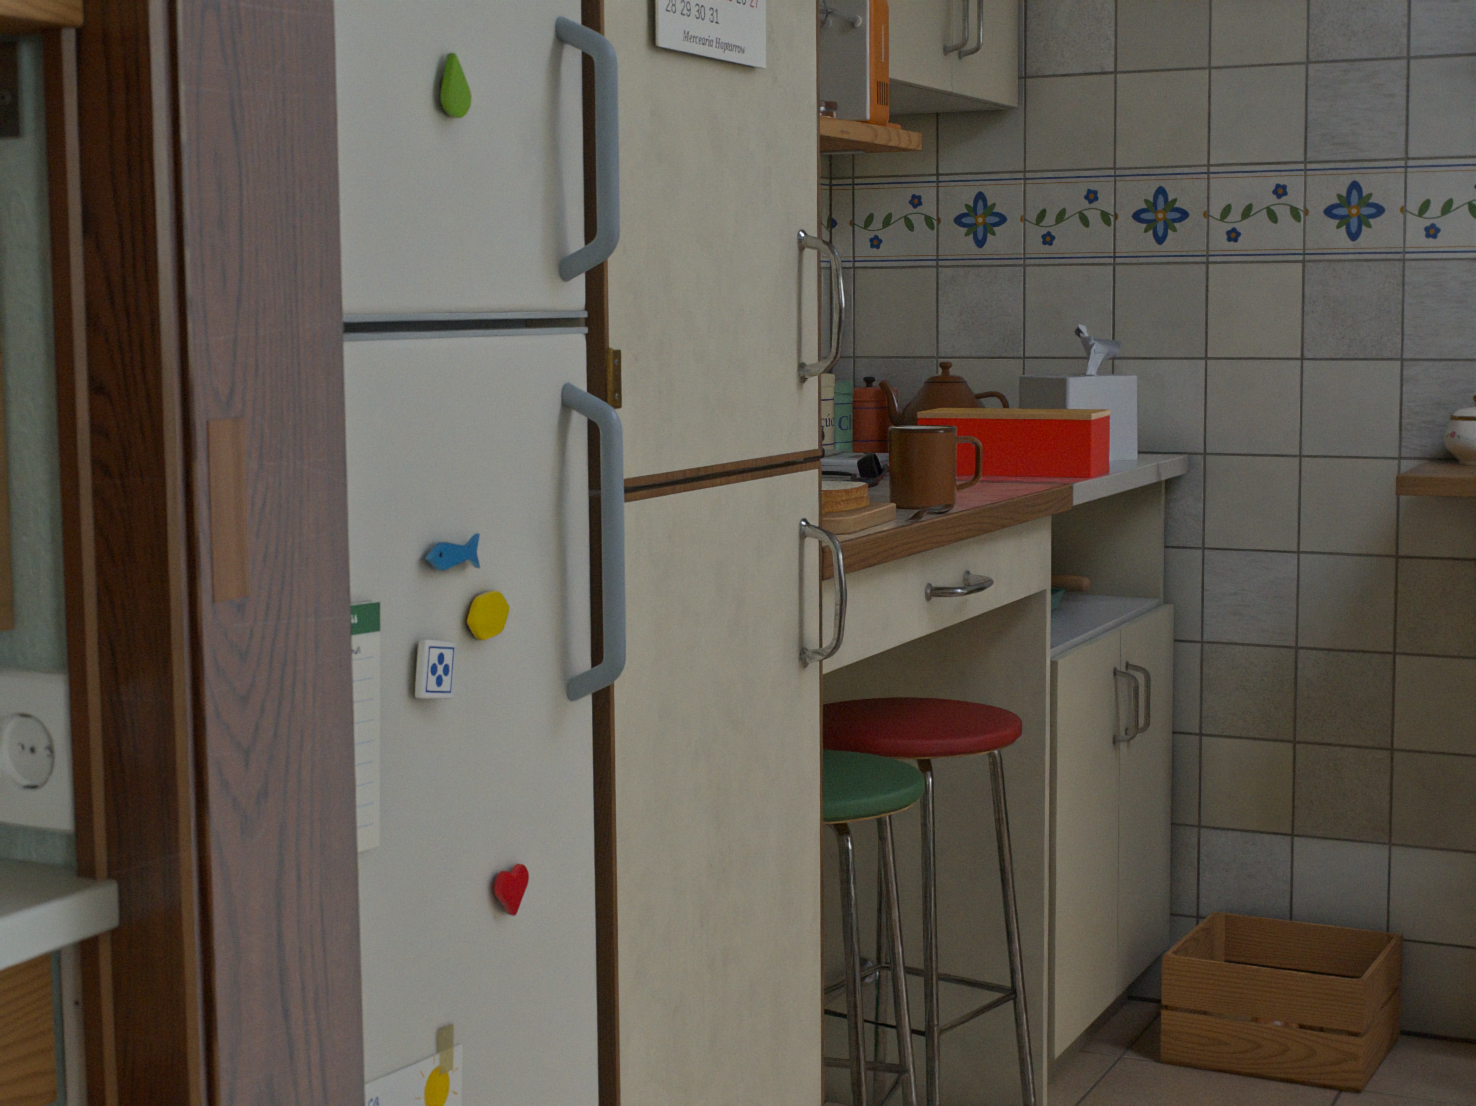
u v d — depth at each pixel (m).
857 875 3.145
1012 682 3.014
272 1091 1.156
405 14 1.545
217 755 1.105
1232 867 3.562
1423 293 3.344
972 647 3.034
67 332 1.087
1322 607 3.458
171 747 1.091
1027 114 3.582
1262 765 3.524
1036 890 3.030
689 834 1.986
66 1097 1.164
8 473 1.136
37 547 1.133
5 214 1.120
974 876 3.068
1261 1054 3.270
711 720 2.016
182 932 1.100
